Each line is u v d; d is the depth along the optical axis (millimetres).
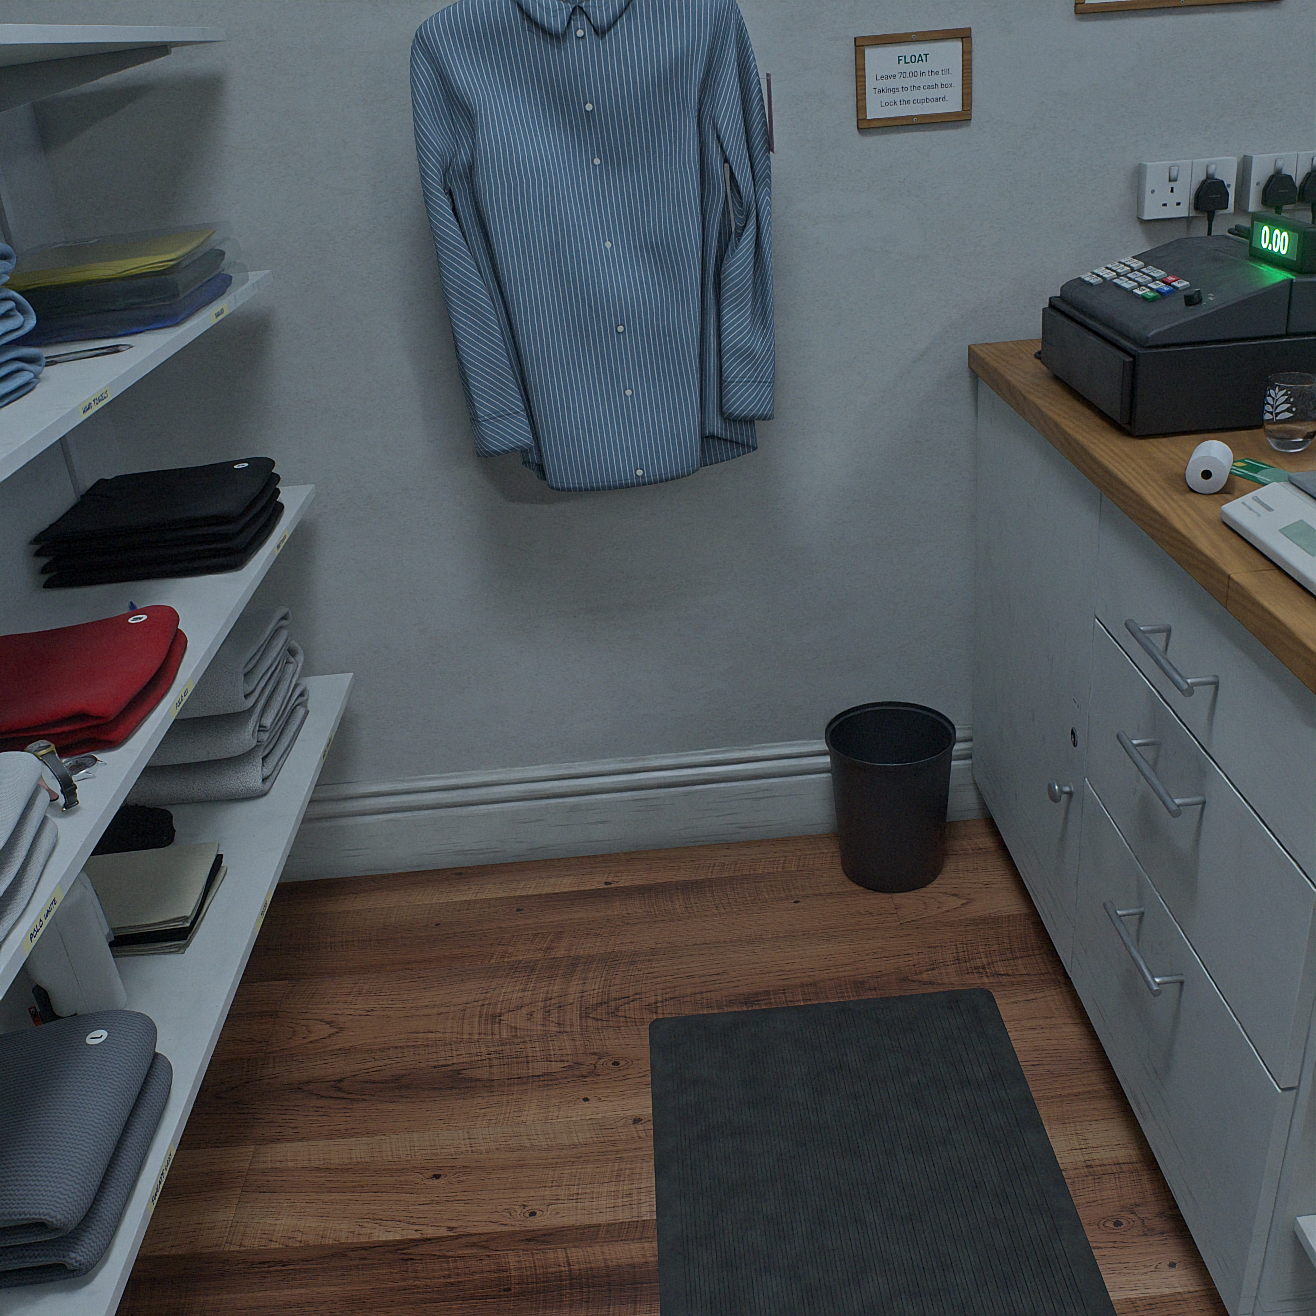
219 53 1916
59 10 1882
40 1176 1141
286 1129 1935
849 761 2223
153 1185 1268
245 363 2118
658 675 2384
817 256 2072
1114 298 1704
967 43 1930
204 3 1886
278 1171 1861
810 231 2055
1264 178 2001
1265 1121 1273
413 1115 1941
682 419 1983
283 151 1980
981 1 1916
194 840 1846
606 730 2429
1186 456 1527
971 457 2223
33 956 1423
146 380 2125
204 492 1905
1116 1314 1530
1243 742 1257
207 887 1692
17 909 1088
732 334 1932
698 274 1892
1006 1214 1675
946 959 2152
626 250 1905
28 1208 1116
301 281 2065
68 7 1881
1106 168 2024
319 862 2515
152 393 2134
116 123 1953
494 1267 1680
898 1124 1834
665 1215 1730
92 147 1967
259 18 1898
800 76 1956
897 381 2163
